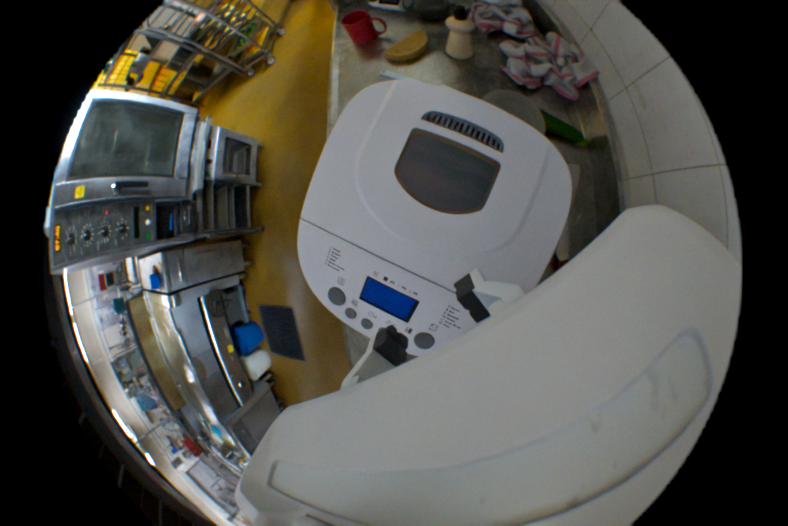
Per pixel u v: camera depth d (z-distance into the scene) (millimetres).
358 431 53
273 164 1494
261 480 51
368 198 180
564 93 312
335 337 1646
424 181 166
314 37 1176
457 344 57
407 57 379
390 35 377
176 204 781
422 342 206
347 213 190
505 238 161
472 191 160
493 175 153
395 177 170
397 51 367
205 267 1160
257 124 1462
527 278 167
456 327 193
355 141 174
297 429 75
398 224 178
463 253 172
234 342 1694
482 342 50
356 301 211
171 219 765
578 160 353
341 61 423
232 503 2174
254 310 1814
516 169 147
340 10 363
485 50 338
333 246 201
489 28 288
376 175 174
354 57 413
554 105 335
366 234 189
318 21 1116
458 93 141
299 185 1476
